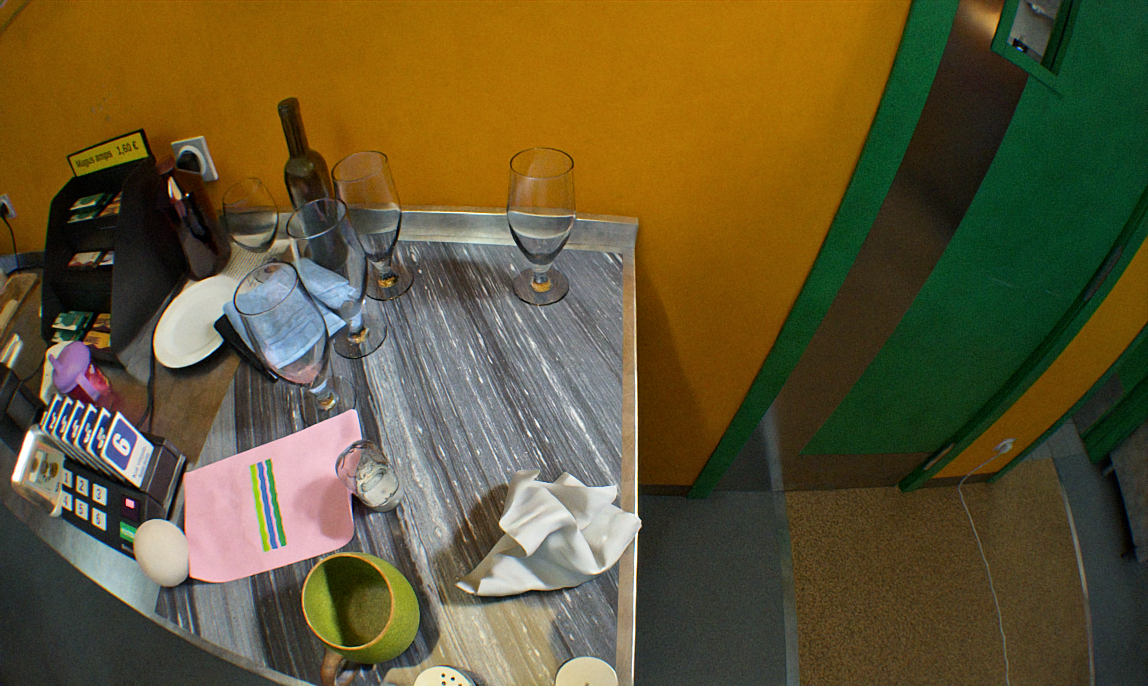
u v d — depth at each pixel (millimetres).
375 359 537
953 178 566
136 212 477
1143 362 1134
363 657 282
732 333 848
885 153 537
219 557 359
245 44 447
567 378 540
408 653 341
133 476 338
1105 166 455
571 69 511
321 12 433
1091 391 942
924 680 976
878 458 1250
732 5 433
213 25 412
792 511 1379
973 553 1244
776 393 963
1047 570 1146
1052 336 801
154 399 464
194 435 444
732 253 711
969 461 1281
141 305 515
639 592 1213
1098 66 333
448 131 577
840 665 1051
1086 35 307
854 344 869
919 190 594
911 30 400
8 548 755
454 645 352
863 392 994
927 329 824
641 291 783
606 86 526
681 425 1093
